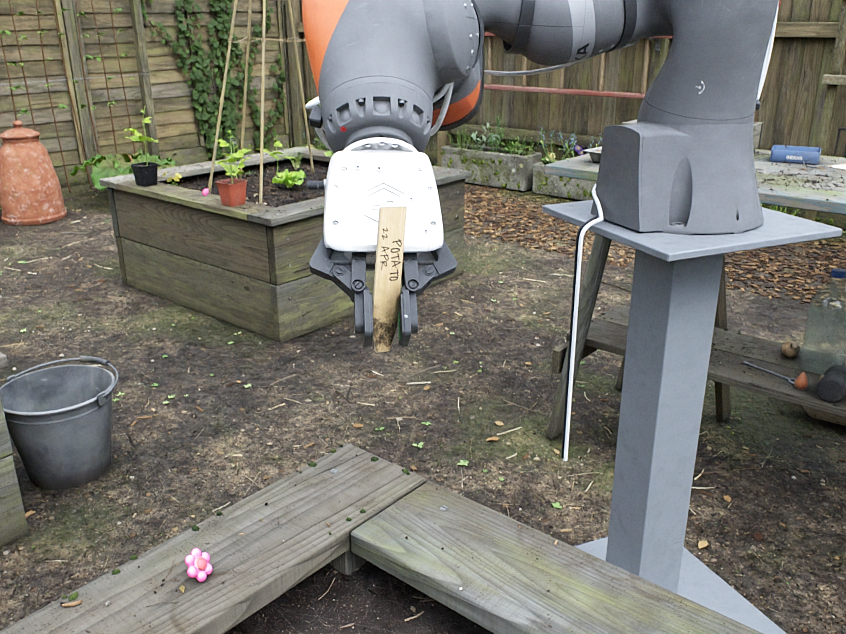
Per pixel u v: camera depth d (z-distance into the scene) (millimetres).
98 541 1823
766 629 1530
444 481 2045
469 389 2548
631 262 3856
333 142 721
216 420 2366
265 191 3429
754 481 2042
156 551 793
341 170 685
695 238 1166
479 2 1084
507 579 751
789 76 4347
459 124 1126
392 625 792
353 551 828
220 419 2371
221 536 815
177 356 2812
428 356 2801
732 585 1666
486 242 4175
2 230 4502
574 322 1271
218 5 6156
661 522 1449
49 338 2986
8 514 1800
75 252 4054
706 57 1113
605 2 1092
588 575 756
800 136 4397
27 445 1956
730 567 1718
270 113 6782
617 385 2531
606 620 699
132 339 2967
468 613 735
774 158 1958
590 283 2016
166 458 2159
